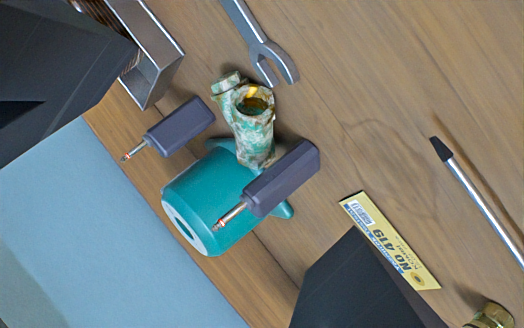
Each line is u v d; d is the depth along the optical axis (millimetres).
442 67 274
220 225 414
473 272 374
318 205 513
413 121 323
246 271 727
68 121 74
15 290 646
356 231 79
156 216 718
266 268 736
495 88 253
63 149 689
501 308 367
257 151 465
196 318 718
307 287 79
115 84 700
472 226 341
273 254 735
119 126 696
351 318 64
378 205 424
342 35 323
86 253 683
